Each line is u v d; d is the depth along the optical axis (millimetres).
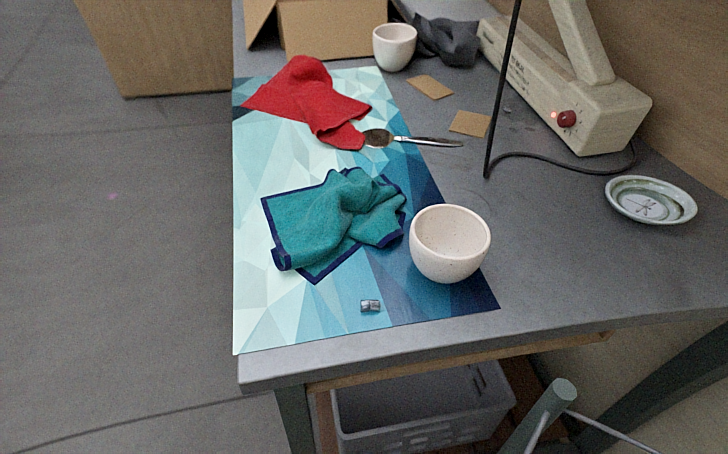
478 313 483
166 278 1587
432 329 468
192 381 1316
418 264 480
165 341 1410
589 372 1034
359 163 673
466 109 785
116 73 2339
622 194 608
